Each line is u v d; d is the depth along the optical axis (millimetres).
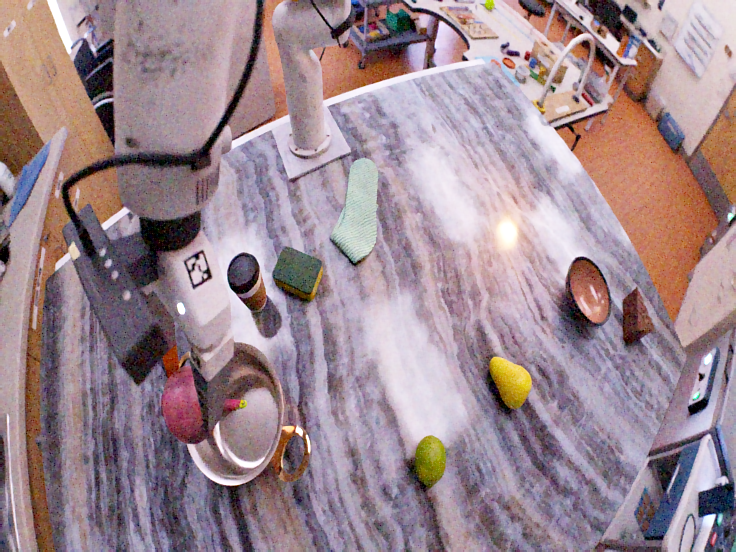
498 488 473
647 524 723
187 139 135
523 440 508
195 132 137
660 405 524
